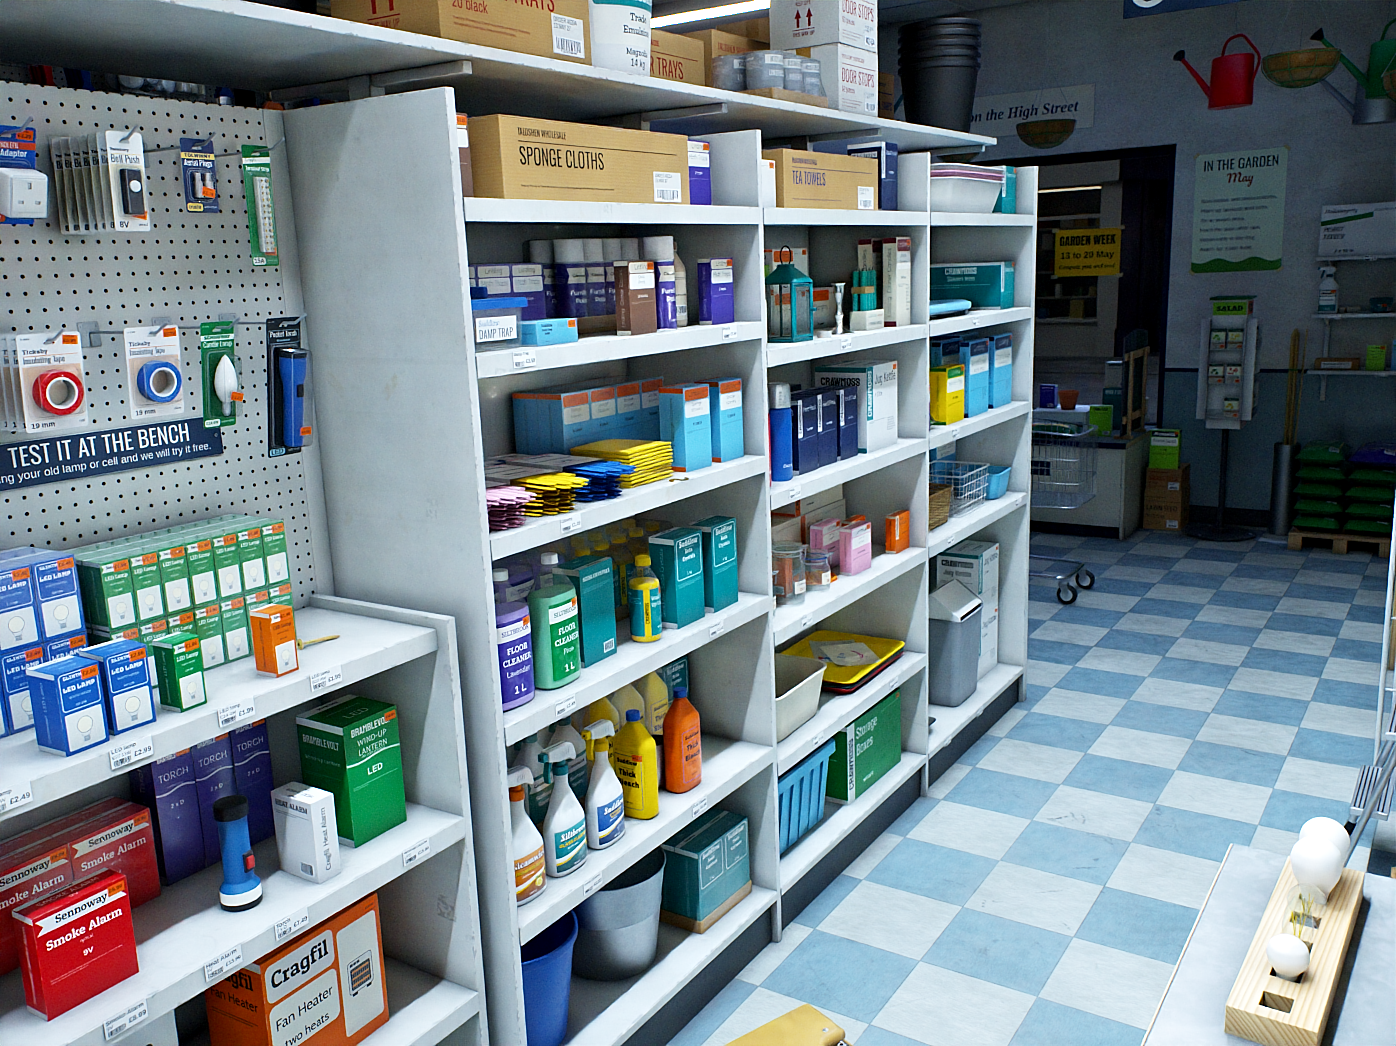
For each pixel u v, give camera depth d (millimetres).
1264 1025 1325
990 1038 2770
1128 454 7310
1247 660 5186
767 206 2991
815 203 3177
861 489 3896
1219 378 7128
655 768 2681
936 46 4184
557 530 2263
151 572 1844
